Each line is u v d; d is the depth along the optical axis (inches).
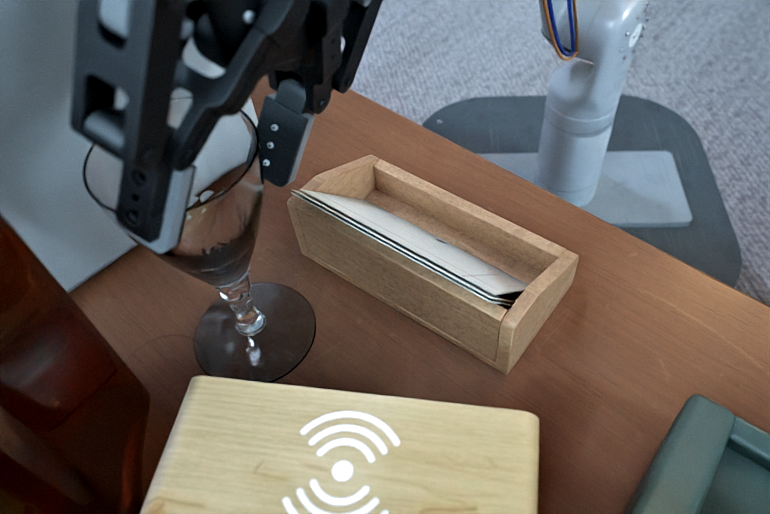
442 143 18.40
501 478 9.66
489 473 9.71
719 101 61.45
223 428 10.35
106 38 6.80
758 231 51.62
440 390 13.70
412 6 73.93
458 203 15.48
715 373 13.66
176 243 9.27
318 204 13.56
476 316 12.86
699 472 10.45
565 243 15.98
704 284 15.05
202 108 7.97
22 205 13.19
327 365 14.19
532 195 17.02
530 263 15.17
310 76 10.20
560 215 16.55
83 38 6.84
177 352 14.57
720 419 11.50
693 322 14.44
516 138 42.48
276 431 10.28
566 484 12.38
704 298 14.81
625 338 14.27
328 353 14.37
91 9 6.62
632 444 12.80
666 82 63.54
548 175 36.69
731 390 13.40
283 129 11.19
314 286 15.52
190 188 8.79
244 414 10.48
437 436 10.11
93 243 15.00
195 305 15.34
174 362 14.41
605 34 28.52
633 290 15.04
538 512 12.08
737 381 13.52
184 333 14.87
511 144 42.15
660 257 15.59
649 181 39.04
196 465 9.99
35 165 12.95
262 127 11.35
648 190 38.60
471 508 9.41
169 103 7.32
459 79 65.31
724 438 11.21
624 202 38.10
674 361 13.87
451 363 14.08
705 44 67.03
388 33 70.85
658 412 13.18
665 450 10.81
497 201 16.94
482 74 65.64
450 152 18.16
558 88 32.56
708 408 11.67
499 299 12.53
